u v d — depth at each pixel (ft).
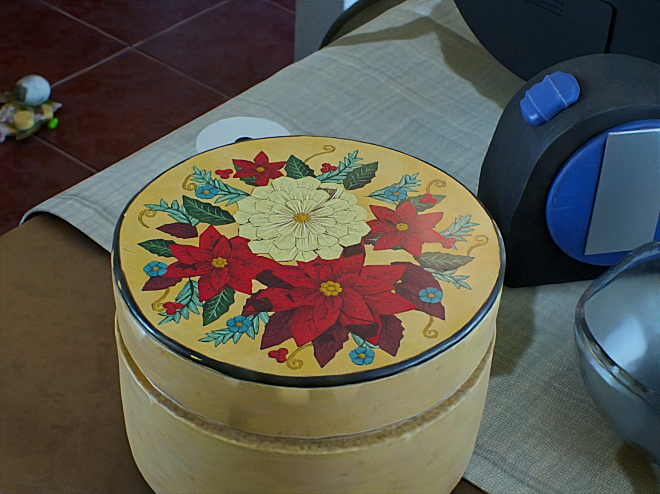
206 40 6.758
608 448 1.237
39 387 1.273
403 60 1.749
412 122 1.639
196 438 1.066
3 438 1.220
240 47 6.719
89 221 1.449
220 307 1.060
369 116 1.643
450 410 1.083
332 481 1.063
